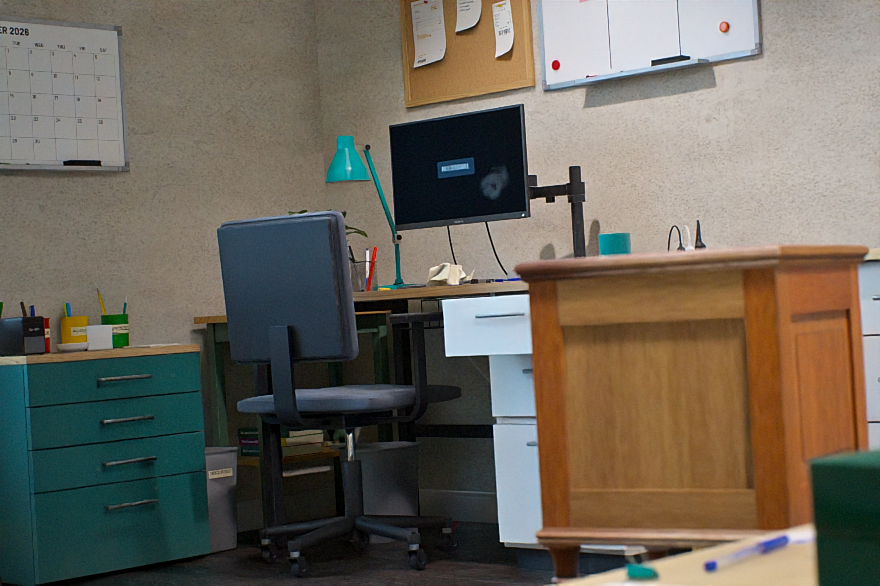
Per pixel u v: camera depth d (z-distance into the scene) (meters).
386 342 5.667
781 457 1.790
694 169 4.875
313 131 5.921
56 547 4.644
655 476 1.869
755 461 1.804
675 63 4.829
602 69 5.079
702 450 1.841
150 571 4.814
